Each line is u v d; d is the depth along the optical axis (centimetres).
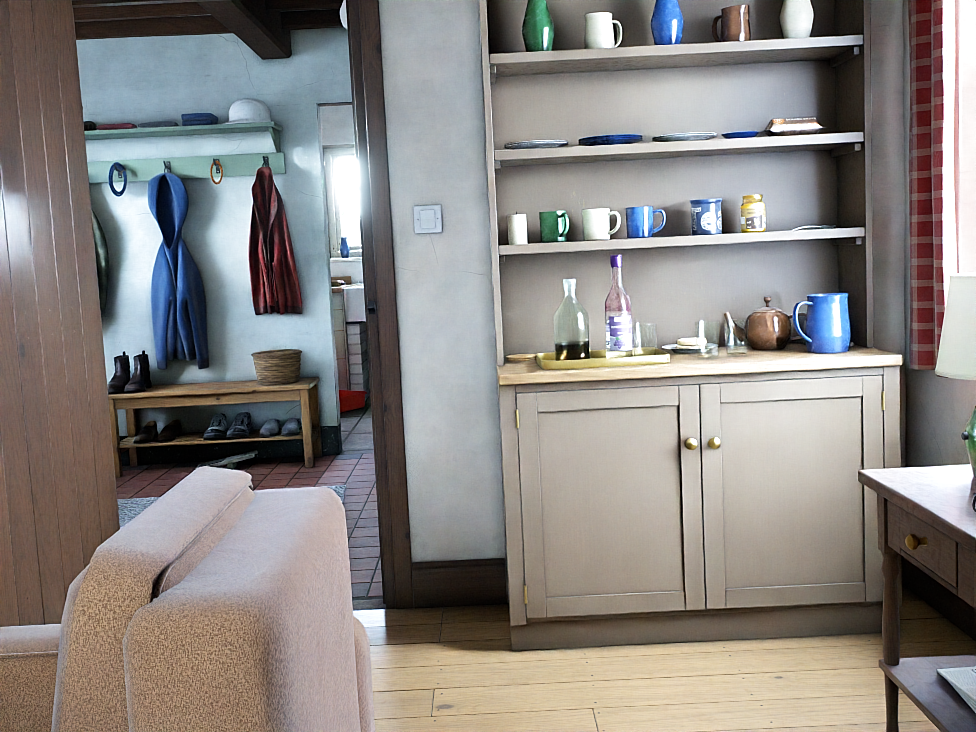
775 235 304.4
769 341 311.1
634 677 278.0
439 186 327.4
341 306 814.7
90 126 575.0
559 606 295.8
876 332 332.9
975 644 289.0
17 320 287.3
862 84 300.9
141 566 102.8
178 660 98.6
